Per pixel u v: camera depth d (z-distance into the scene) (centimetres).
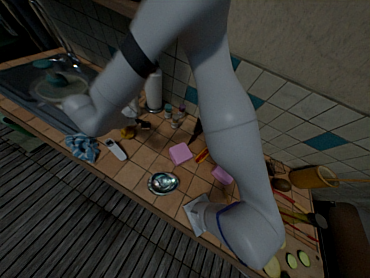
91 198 115.0
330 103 39.1
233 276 105.5
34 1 53.2
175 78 61.4
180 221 45.4
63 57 80.9
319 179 53.1
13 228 95.0
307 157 59.0
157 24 14.1
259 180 18.0
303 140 53.3
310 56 35.2
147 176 51.8
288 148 60.4
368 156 45.6
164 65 58.5
